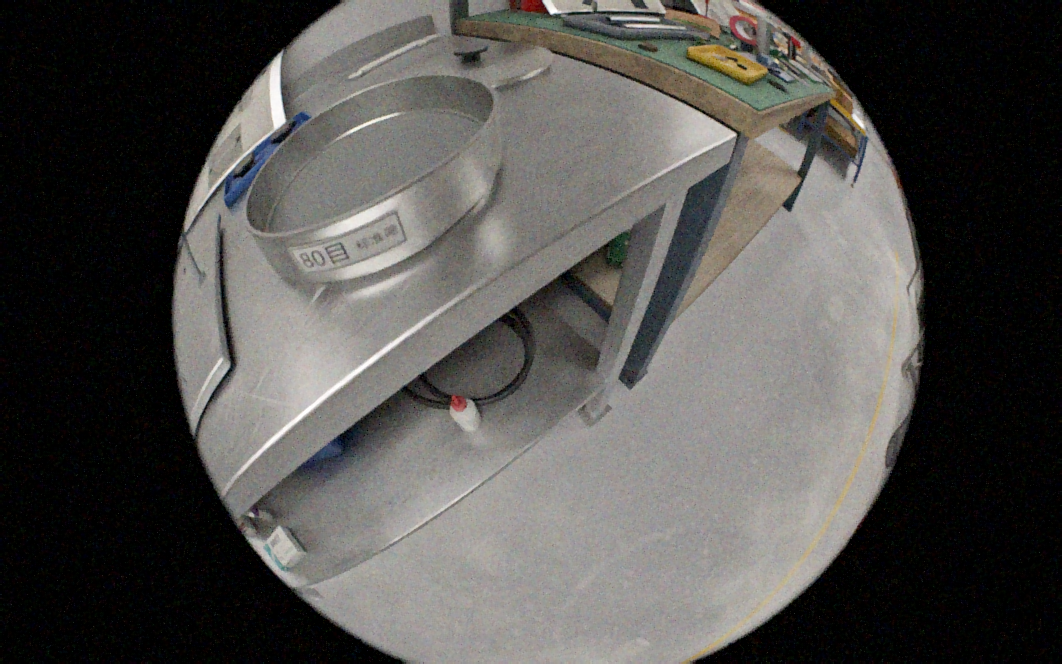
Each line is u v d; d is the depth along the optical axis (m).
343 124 0.267
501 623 0.655
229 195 0.246
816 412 0.951
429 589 0.702
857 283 1.254
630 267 0.476
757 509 0.807
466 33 0.575
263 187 0.205
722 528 0.790
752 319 1.145
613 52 0.397
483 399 0.698
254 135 0.306
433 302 0.187
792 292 1.210
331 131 0.263
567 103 0.304
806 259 1.308
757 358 1.067
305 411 0.153
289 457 0.157
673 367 1.058
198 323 0.157
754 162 1.302
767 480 0.852
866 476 0.761
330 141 0.270
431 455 0.664
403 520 0.587
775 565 0.679
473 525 0.820
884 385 0.962
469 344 0.793
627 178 0.241
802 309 1.169
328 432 0.174
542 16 0.521
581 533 0.813
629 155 0.257
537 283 0.231
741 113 0.323
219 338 0.152
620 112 0.297
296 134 0.227
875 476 0.737
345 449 0.655
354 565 0.516
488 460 0.663
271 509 0.536
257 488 0.142
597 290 0.929
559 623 0.660
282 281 0.196
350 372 0.165
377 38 0.470
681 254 0.594
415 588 0.697
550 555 0.780
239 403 0.149
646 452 0.927
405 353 0.183
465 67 0.349
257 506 0.481
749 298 1.191
